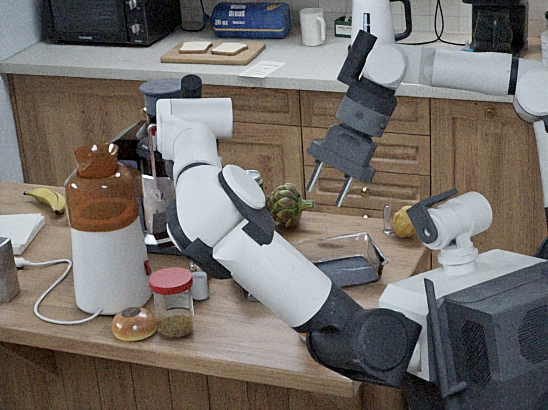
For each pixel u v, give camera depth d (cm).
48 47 419.8
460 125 355.8
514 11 367.3
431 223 166.0
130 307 214.6
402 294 167.6
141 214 242.2
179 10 429.1
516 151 352.1
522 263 169.9
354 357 153.0
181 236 153.7
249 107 380.8
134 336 209.8
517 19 368.1
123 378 245.5
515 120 347.9
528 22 391.8
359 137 187.2
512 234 364.1
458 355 160.2
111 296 217.4
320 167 190.9
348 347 154.4
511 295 156.3
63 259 243.1
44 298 228.3
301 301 154.0
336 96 366.7
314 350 163.8
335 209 384.0
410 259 234.4
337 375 195.4
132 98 396.3
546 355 169.6
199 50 390.7
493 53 182.9
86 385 250.4
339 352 157.0
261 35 409.6
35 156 421.5
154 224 197.3
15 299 228.7
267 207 250.7
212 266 152.7
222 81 375.0
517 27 369.2
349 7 413.6
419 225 167.7
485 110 347.4
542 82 176.8
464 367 159.5
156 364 208.2
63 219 264.5
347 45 396.3
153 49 407.4
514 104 185.9
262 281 152.3
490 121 351.8
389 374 154.9
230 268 152.0
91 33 414.5
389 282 225.7
